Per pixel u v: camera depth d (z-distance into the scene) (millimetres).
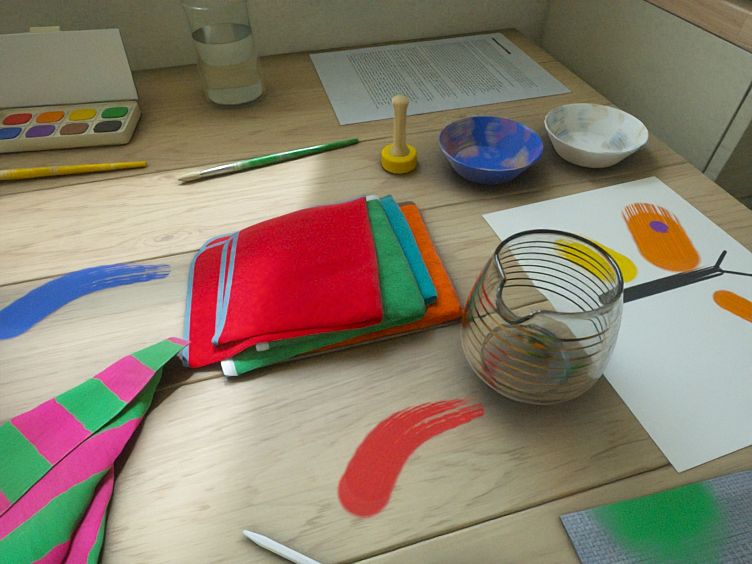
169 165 503
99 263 404
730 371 327
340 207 410
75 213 450
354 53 697
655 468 285
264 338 324
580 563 249
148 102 600
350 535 259
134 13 621
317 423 304
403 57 686
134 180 485
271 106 590
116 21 622
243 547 256
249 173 492
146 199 464
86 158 514
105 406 297
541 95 604
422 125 556
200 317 358
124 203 460
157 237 426
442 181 481
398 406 311
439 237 423
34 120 548
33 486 263
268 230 396
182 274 394
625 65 626
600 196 461
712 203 454
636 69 610
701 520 259
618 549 251
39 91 553
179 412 309
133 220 442
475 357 287
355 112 577
